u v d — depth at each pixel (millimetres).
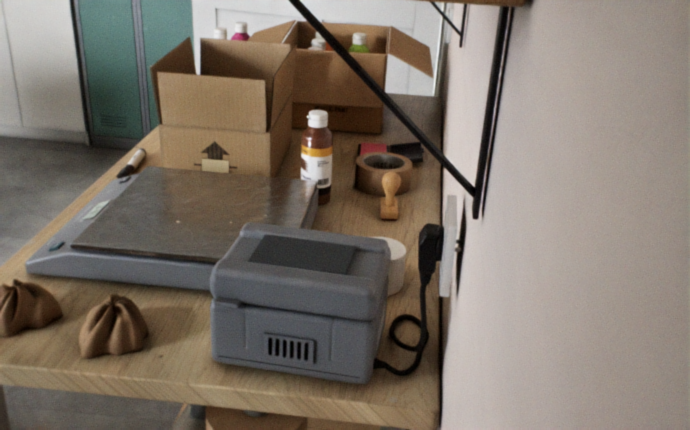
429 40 3018
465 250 714
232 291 821
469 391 554
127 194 1158
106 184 1334
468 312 621
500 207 469
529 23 421
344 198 1329
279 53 1495
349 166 1469
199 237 1040
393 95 1931
